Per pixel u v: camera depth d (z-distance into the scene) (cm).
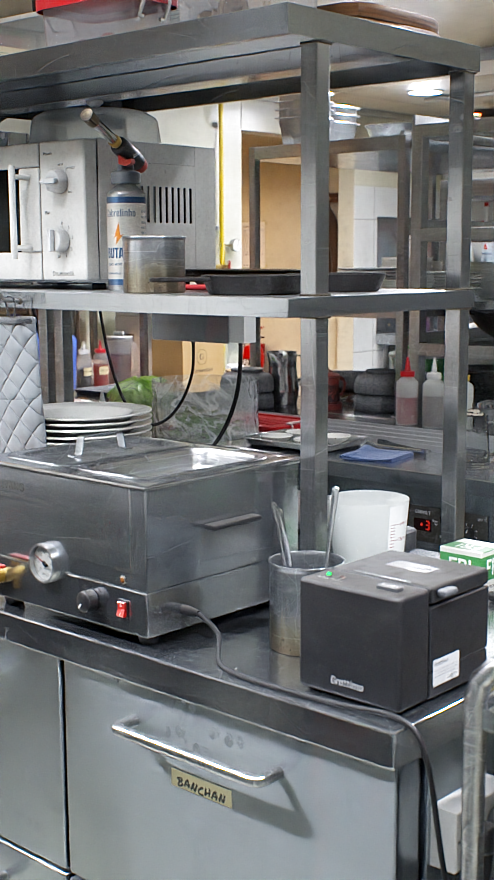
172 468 186.4
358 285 193.6
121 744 169.5
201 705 154.7
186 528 165.3
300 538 179.5
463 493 206.5
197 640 167.3
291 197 779.9
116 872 173.6
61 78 227.8
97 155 211.4
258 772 152.0
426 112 746.6
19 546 178.8
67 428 210.4
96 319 578.4
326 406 176.4
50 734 180.4
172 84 214.4
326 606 143.9
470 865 132.0
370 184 738.8
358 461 314.1
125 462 179.2
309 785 146.4
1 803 191.2
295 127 421.6
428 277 412.3
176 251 192.1
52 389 275.9
